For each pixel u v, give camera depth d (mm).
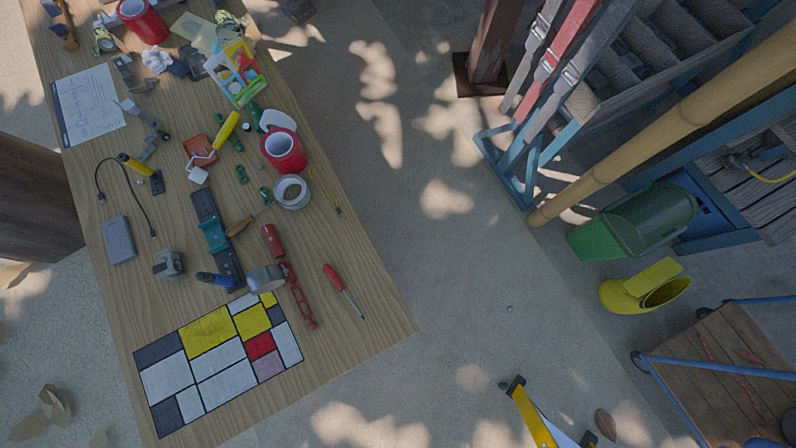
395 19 2162
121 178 978
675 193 1288
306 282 886
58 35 1098
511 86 1242
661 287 1472
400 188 1824
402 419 1502
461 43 2102
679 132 839
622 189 1810
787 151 1272
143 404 805
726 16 1465
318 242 917
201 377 821
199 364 829
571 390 1530
